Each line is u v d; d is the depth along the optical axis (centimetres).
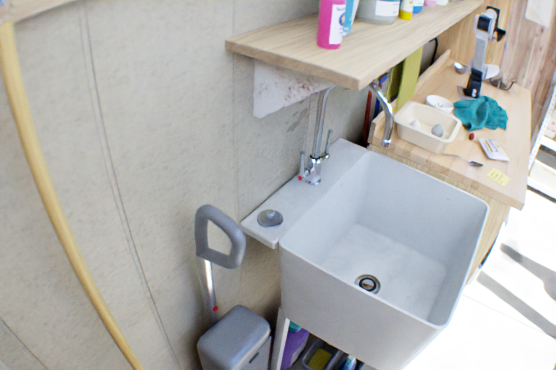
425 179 117.5
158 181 67.2
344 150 125.5
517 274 188.4
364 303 82.9
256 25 71.7
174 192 72.2
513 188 106.5
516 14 225.0
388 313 79.4
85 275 50.0
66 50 41.5
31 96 39.8
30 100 39.9
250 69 76.3
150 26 51.5
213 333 93.9
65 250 46.0
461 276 89.7
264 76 76.4
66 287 56.2
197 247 78.3
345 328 94.0
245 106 80.3
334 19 60.1
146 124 59.4
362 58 61.3
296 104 98.3
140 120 58.0
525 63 239.6
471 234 112.4
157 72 56.7
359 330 90.5
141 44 51.6
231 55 69.7
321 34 62.7
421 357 151.4
